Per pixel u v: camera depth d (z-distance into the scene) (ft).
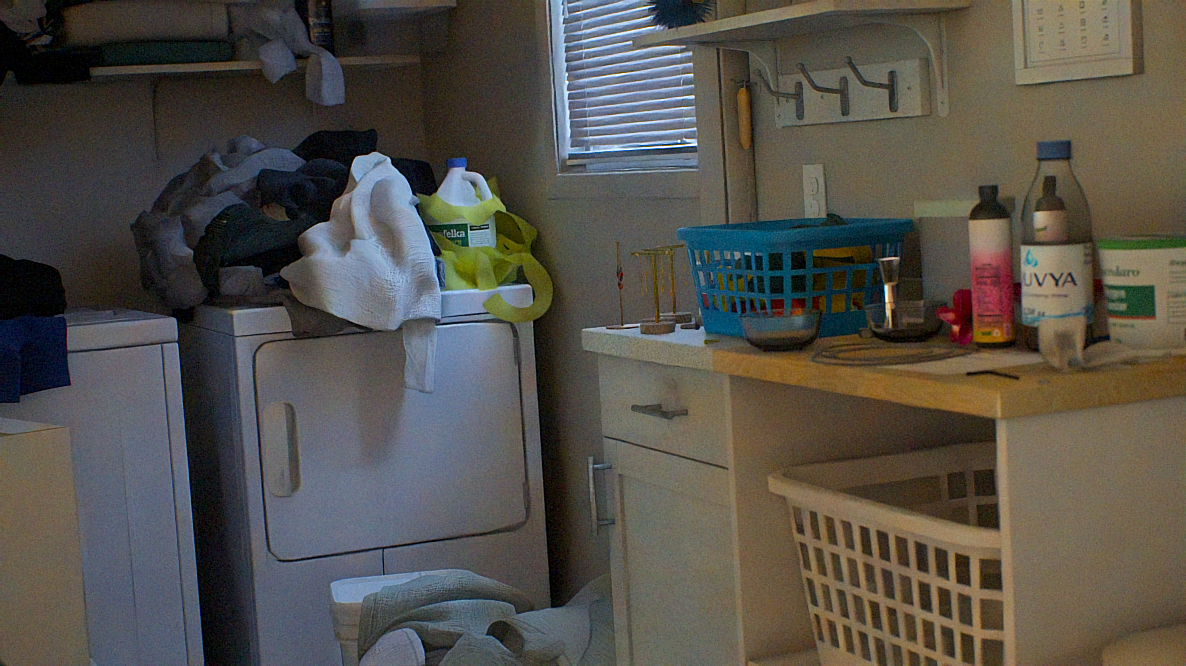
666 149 13.027
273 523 13.966
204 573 15.531
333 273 13.764
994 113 9.533
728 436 9.039
